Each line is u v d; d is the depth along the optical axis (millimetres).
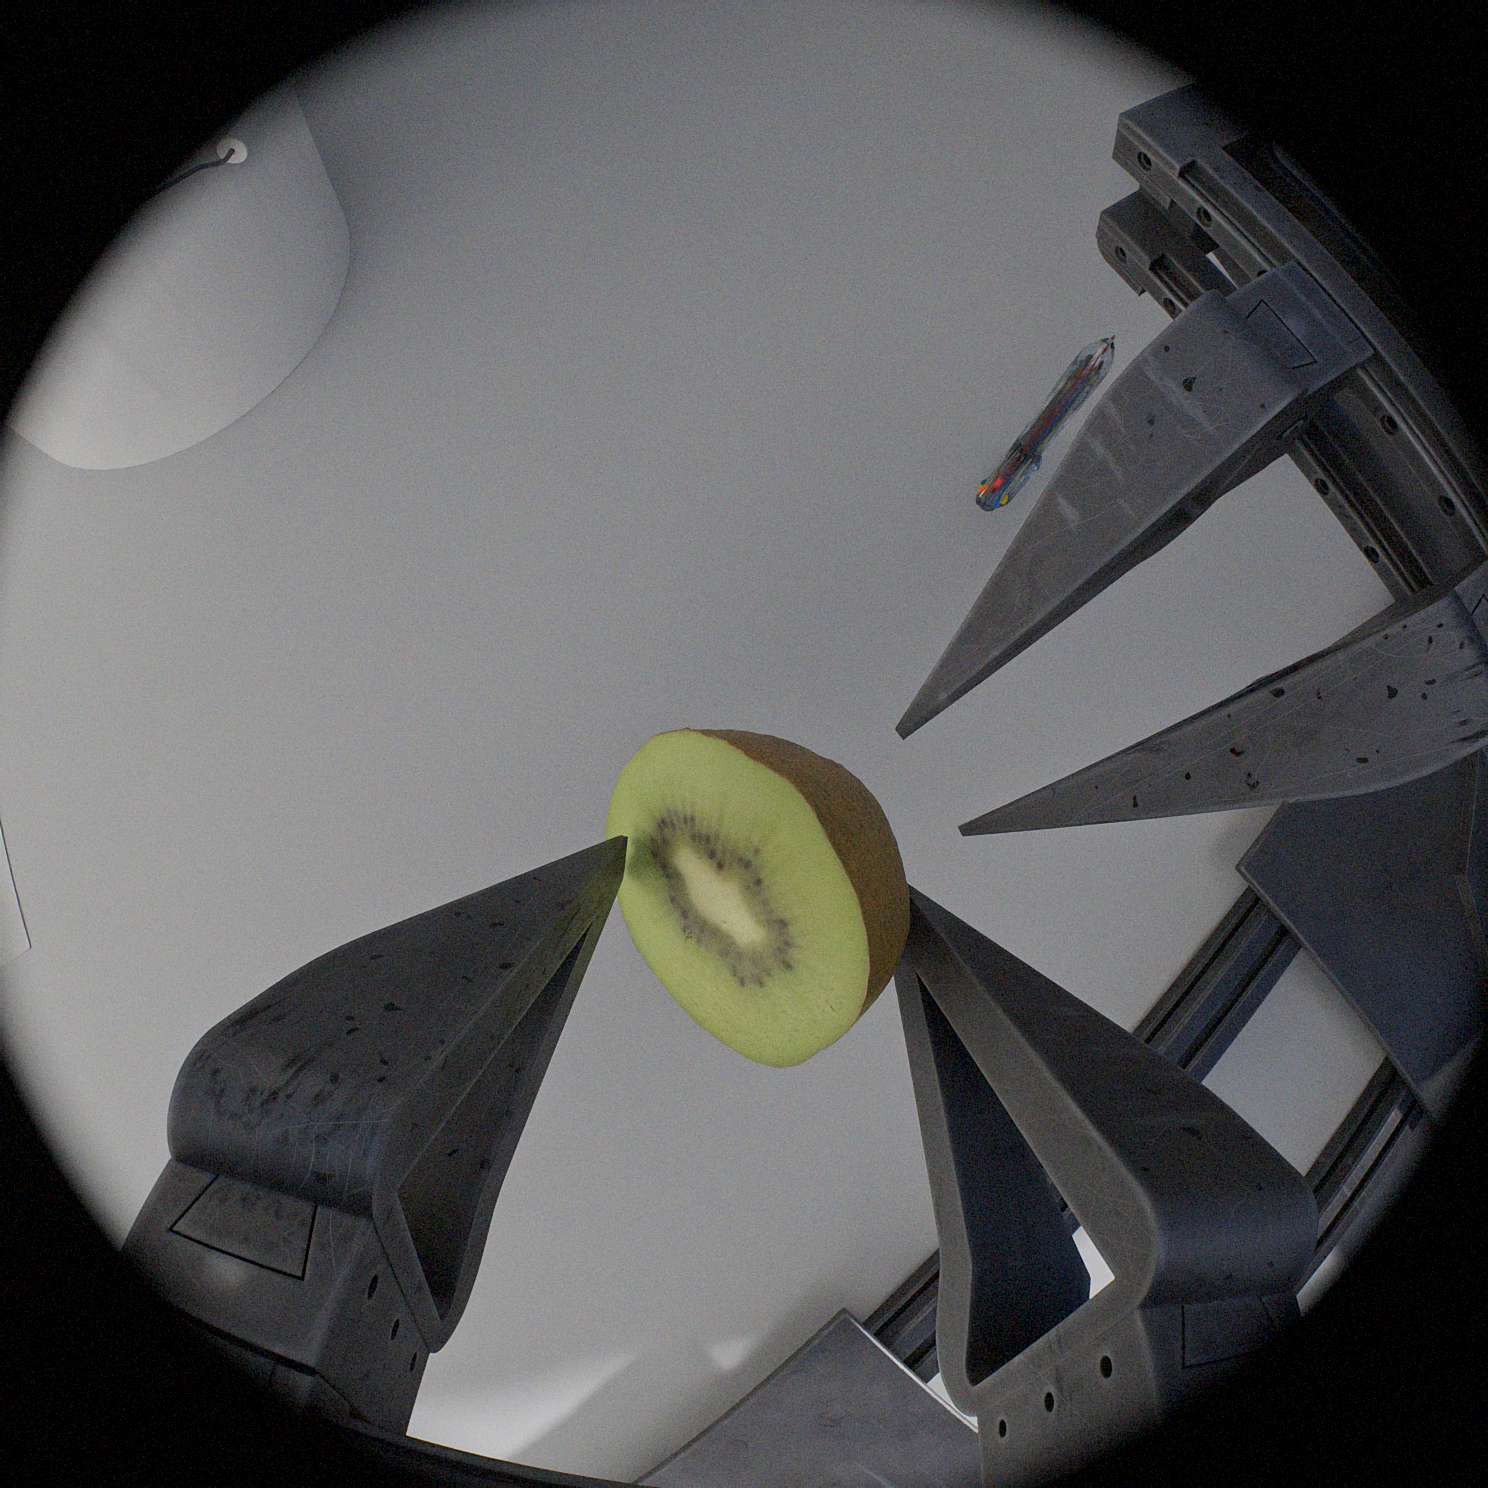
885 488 398
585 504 387
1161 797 96
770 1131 330
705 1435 269
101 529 370
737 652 375
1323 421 108
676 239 426
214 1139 50
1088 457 96
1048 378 420
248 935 333
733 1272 316
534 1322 306
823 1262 319
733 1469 265
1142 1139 62
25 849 332
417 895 342
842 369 412
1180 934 358
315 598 368
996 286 432
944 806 365
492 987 72
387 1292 56
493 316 408
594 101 450
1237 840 370
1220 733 91
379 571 373
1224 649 391
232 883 338
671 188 435
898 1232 323
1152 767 97
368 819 348
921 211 442
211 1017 324
